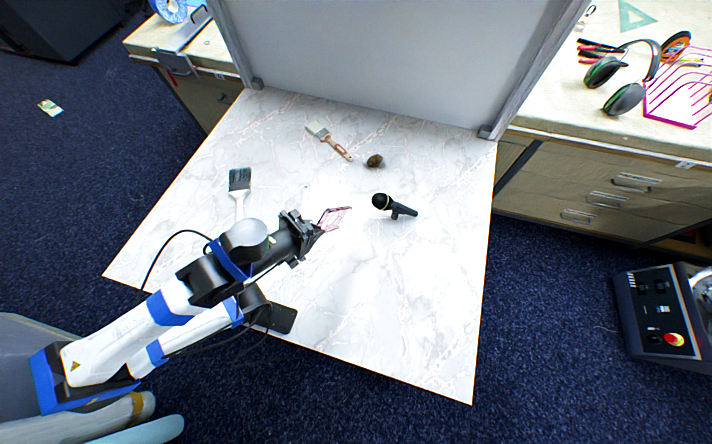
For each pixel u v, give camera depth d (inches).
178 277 15.85
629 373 52.24
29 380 41.08
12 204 70.12
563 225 62.21
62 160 76.82
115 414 42.81
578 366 52.81
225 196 33.97
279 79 41.64
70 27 92.02
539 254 63.49
